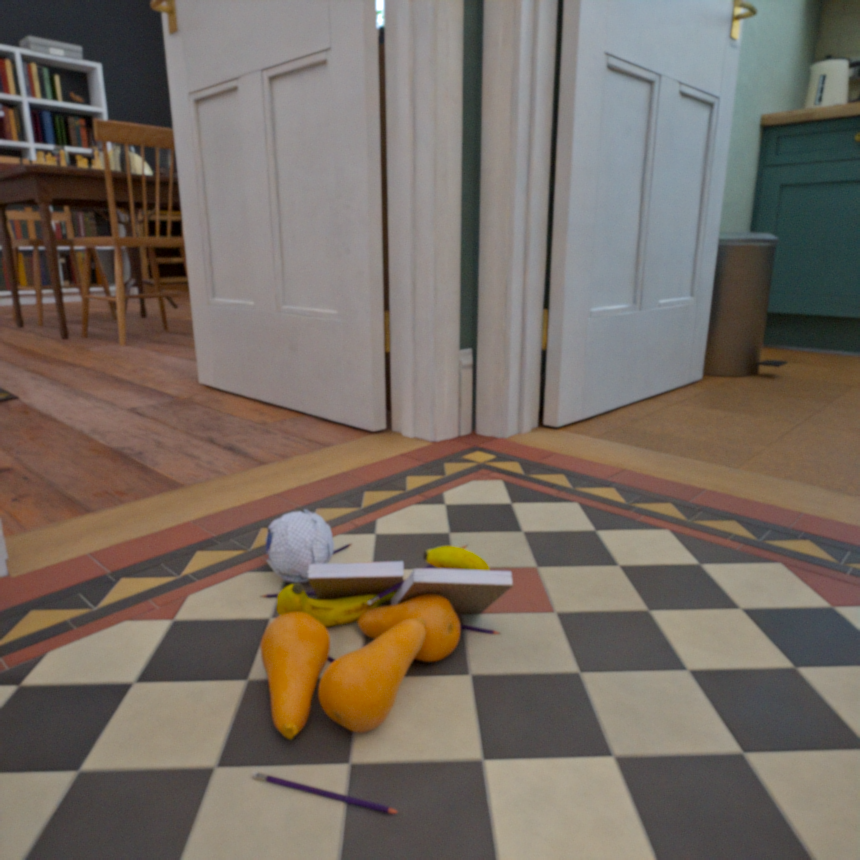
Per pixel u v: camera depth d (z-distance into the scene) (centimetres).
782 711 59.0
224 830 47.0
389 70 127.2
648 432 147.5
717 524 98.7
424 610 63.9
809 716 58.4
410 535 95.0
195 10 159.8
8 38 470.8
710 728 57.0
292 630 60.3
